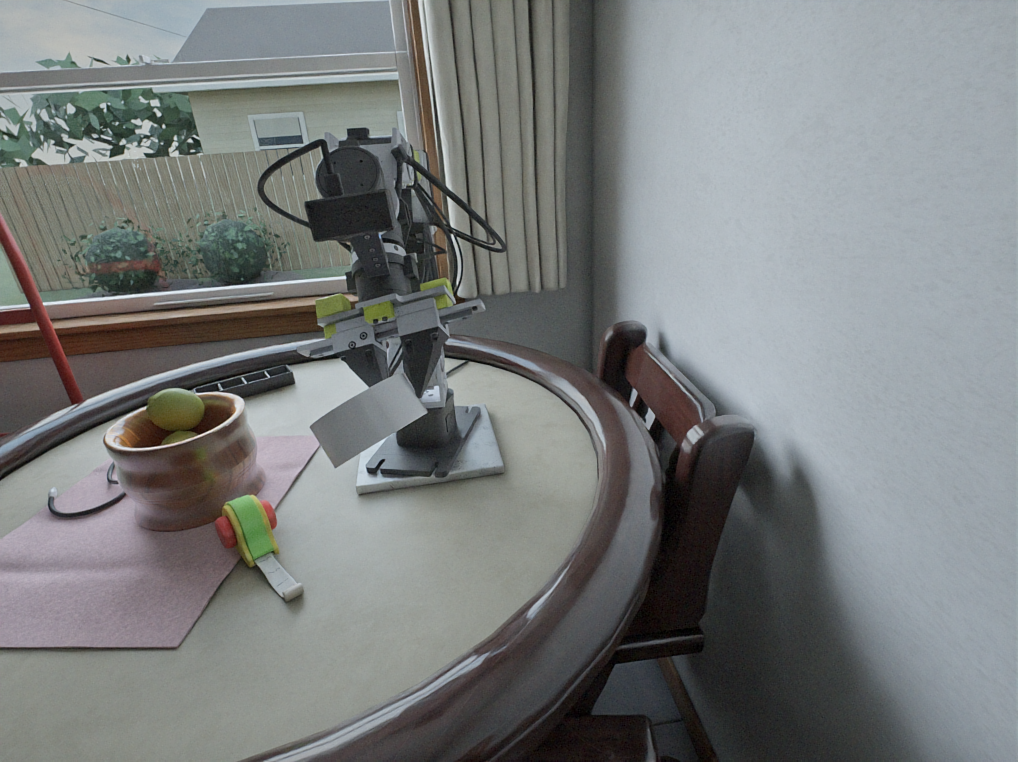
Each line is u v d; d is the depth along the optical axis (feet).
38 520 2.548
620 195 4.195
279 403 3.603
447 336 1.892
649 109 3.461
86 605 2.030
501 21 4.001
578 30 4.448
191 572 2.166
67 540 2.388
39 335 4.714
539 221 4.610
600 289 5.037
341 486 2.673
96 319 4.877
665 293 3.523
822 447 2.131
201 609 1.983
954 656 1.629
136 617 1.968
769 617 2.667
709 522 2.528
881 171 1.705
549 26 4.021
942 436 1.589
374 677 1.700
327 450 1.724
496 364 3.938
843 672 2.151
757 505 2.666
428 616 1.906
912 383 1.674
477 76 4.147
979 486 1.490
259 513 2.201
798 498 2.324
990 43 1.335
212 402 2.719
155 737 1.566
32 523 2.527
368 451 2.867
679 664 4.011
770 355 2.417
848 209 1.860
